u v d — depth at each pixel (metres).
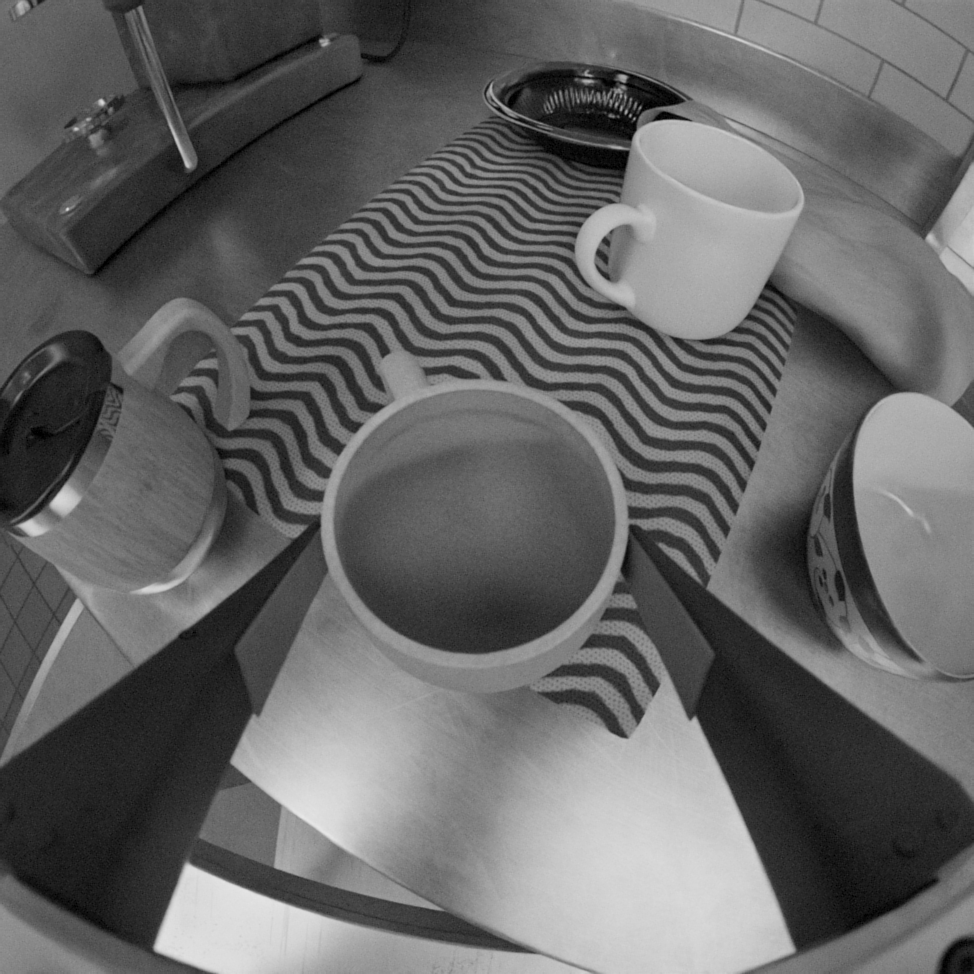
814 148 0.367
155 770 0.051
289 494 0.229
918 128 0.276
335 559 0.124
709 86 0.378
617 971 0.141
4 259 0.352
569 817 0.174
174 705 0.062
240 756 0.182
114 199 0.286
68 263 0.325
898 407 0.180
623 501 0.130
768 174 0.196
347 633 0.205
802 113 0.342
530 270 0.285
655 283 0.219
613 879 0.161
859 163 0.345
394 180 0.331
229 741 0.073
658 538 0.220
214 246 0.310
